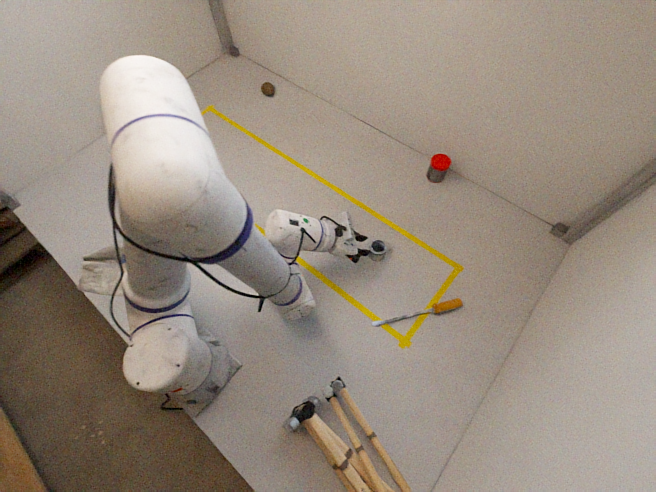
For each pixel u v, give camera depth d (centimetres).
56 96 133.6
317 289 116.3
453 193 133.1
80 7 123.9
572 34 80.5
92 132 152.0
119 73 46.3
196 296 116.8
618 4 71.7
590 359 61.6
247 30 162.4
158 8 144.4
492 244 121.9
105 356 179.5
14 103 124.7
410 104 128.4
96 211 135.6
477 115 112.8
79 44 130.0
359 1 111.7
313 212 131.4
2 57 115.2
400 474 88.0
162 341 80.7
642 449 39.6
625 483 38.7
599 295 74.9
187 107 46.7
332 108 158.6
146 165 38.2
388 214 129.7
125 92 44.3
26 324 189.5
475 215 128.0
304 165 142.8
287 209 132.5
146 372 77.4
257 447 94.8
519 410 73.6
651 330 51.7
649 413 42.0
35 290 199.2
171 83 47.7
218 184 42.3
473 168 130.3
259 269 62.9
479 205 130.0
